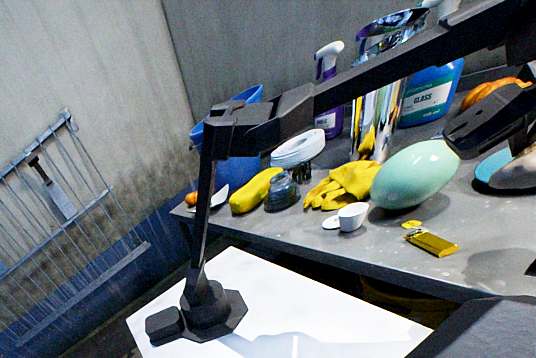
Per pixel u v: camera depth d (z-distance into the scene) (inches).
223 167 37.20
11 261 70.23
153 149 64.68
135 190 69.26
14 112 52.60
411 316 26.05
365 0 26.86
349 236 20.99
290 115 10.29
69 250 73.46
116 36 50.65
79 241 72.81
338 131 32.02
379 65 8.91
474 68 23.68
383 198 18.96
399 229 18.81
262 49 38.89
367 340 16.19
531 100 8.52
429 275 15.59
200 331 24.61
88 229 71.58
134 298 91.25
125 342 79.78
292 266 48.11
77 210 62.62
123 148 62.50
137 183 68.35
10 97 51.12
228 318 23.67
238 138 11.53
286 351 18.75
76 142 58.86
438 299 22.85
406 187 17.58
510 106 8.89
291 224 26.19
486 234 15.30
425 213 18.47
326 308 19.19
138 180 67.98
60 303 82.98
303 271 45.69
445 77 21.92
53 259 73.57
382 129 22.57
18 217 64.33
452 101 24.63
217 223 35.36
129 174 66.41
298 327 19.46
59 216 67.19
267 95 42.79
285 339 19.42
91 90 54.29
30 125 54.59
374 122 22.35
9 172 57.58
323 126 32.44
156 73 55.96
